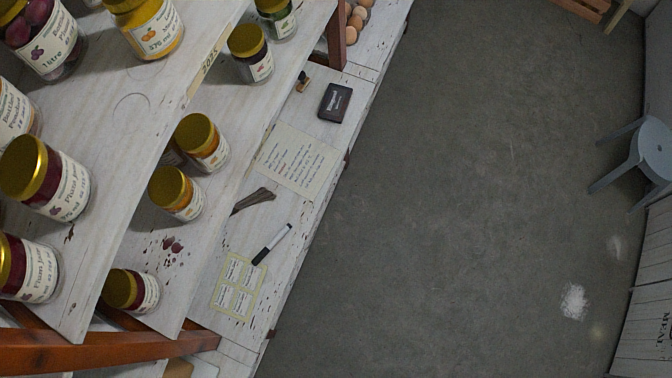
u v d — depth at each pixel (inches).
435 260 75.73
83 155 19.01
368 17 48.65
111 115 19.48
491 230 76.72
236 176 31.78
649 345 56.89
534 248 75.62
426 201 78.37
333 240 77.10
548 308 72.75
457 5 89.22
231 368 40.26
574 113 82.19
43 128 19.54
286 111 46.75
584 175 78.80
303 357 72.18
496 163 79.83
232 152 32.26
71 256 17.77
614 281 73.29
